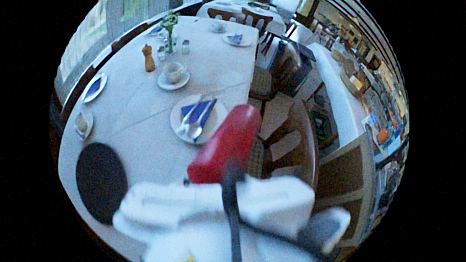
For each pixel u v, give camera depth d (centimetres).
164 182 36.8
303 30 471.9
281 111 162.5
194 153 43.4
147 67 54.8
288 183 14.1
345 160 67.3
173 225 8.0
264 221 8.5
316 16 466.2
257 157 75.9
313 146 48.2
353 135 71.5
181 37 79.0
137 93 50.3
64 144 26.0
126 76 54.1
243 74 67.1
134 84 52.4
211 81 60.5
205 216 8.9
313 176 40.4
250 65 72.6
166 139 43.7
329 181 76.0
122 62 59.0
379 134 45.6
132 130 42.3
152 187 13.6
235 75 65.5
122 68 56.5
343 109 87.9
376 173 35.3
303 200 9.1
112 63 57.6
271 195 12.2
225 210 5.3
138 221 7.6
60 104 39.2
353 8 122.6
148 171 37.1
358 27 313.7
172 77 50.8
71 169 23.7
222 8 154.6
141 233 6.8
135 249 20.4
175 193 12.9
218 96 56.9
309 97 177.2
